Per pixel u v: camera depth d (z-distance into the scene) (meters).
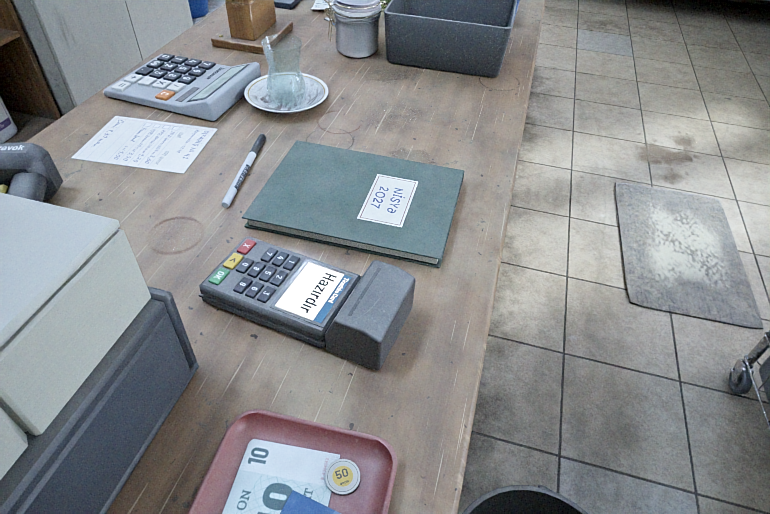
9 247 0.299
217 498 0.366
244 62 0.864
